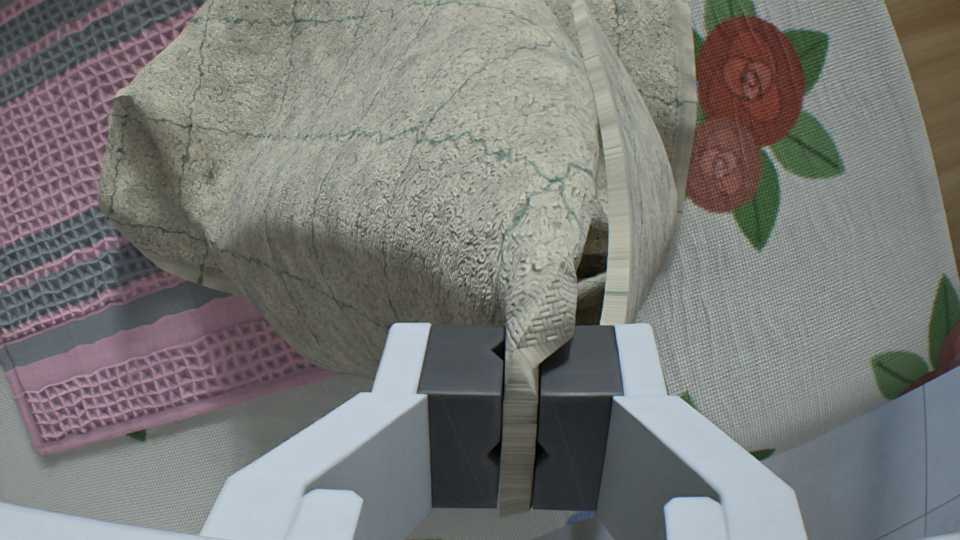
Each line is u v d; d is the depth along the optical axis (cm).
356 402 8.2
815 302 25.5
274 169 23.3
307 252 19.4
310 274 20.1
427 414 8.3
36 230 34.4
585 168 10.8
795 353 25.9
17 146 34.0
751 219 26.0
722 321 27.0
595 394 7.6
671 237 23.1
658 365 7.8
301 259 20.2
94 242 33.7
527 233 9.5
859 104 23.6
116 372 34.5
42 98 33.3
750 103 25.3
